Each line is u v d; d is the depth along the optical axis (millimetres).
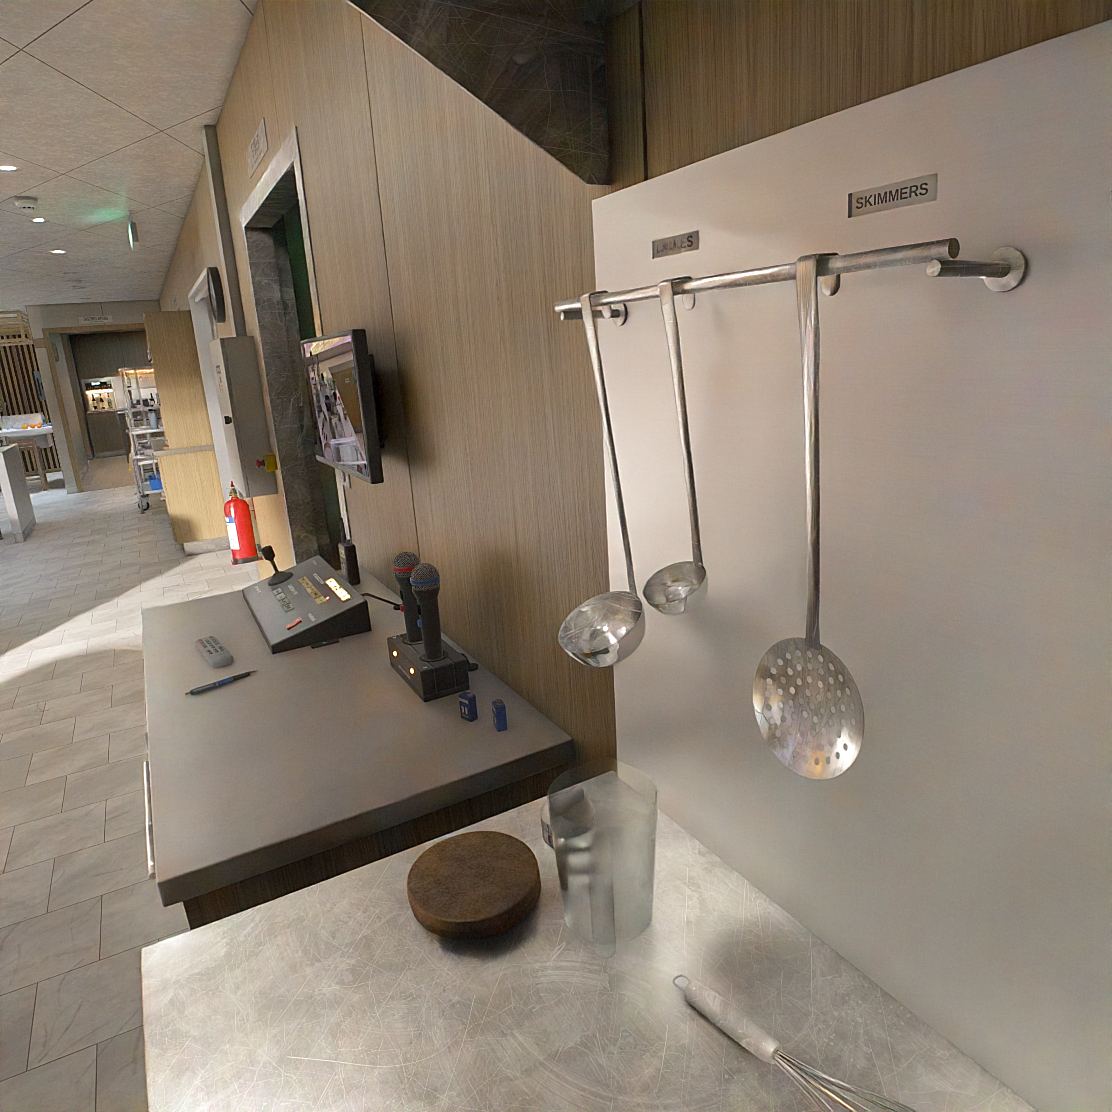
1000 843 539
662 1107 577
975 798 552
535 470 1097
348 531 2241
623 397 859
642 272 784
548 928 774
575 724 1139
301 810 1007
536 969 722
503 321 1097
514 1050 636
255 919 808
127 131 3112
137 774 2846
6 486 7048
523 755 1115
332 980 721
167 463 5990
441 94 1137
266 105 2214
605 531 957
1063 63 408
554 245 934
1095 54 393
